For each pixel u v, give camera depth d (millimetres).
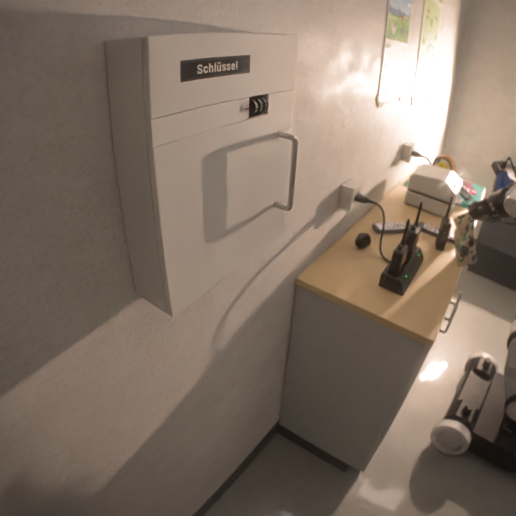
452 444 1451
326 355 1182
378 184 1488
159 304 550
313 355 1220
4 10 264
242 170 551
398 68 1217
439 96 2038
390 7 973
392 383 1060
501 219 950
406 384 1028
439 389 1807
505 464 1323
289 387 1388
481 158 2637
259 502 1329
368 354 1069
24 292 408
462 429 1385
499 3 1989
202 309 763
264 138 566
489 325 2215
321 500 1338
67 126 379
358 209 1376
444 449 1476
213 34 393
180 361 764
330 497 1349
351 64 904
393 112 1341
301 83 747
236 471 1364
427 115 1888
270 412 1418
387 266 1082
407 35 1186
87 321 516
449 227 1199
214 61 415
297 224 985
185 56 377
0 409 417
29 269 405
